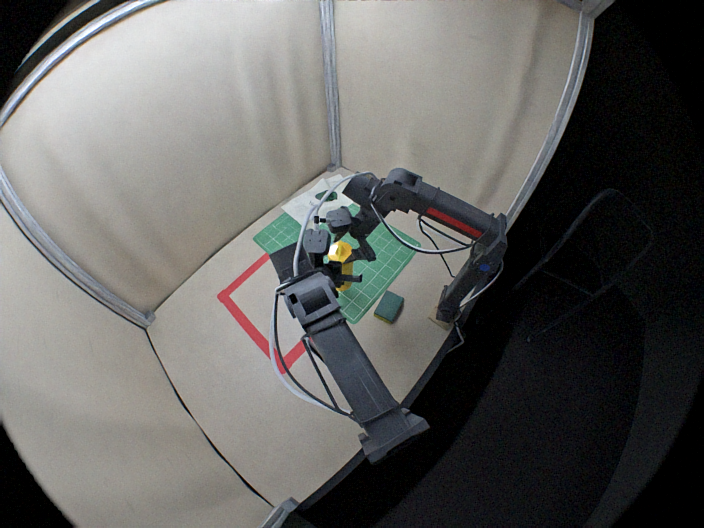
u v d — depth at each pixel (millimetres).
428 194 419
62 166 263
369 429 235
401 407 621
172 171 620
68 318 304
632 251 1111
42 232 257
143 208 588
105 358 385
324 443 564
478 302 1541
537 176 550
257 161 890
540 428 945
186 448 420
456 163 799
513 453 895
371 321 784
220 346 739
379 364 701
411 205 439
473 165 756
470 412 1125
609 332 1193
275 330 351
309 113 935
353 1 498
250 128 766
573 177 1416
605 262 1495
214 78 529
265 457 530
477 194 822
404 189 416
